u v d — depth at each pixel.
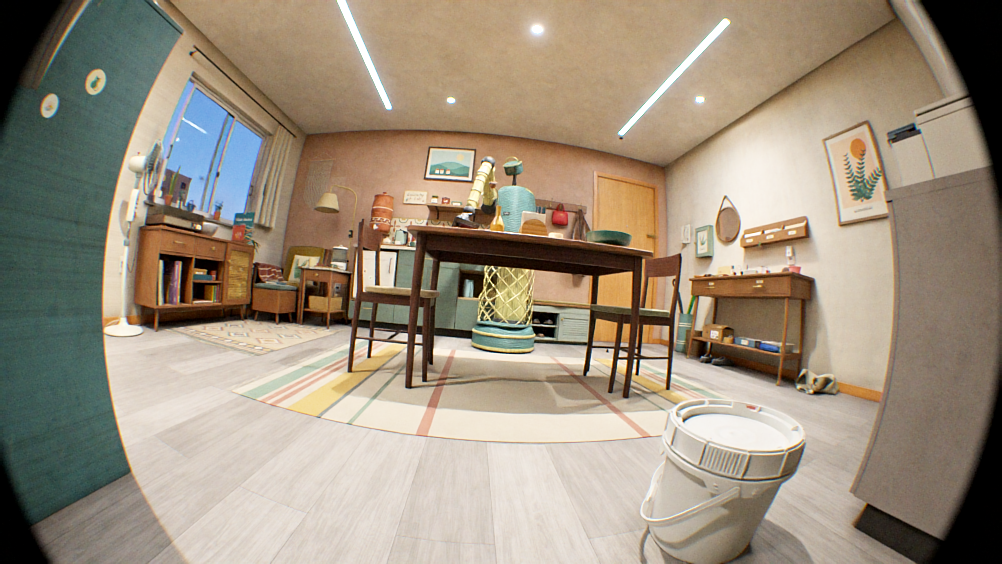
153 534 0.153
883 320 0.699
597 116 2.756
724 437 0.413
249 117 2.181
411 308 1.321
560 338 3.126
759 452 0.286
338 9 1.363
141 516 0.163
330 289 2.592
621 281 3.564
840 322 1.086
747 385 1.480
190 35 0.935
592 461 0.775
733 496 0.286
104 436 0.188
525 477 0.692
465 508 0.547
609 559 0.379
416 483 0.620
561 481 0.673
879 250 0.738
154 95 0.898
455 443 0.859
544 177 3.520
